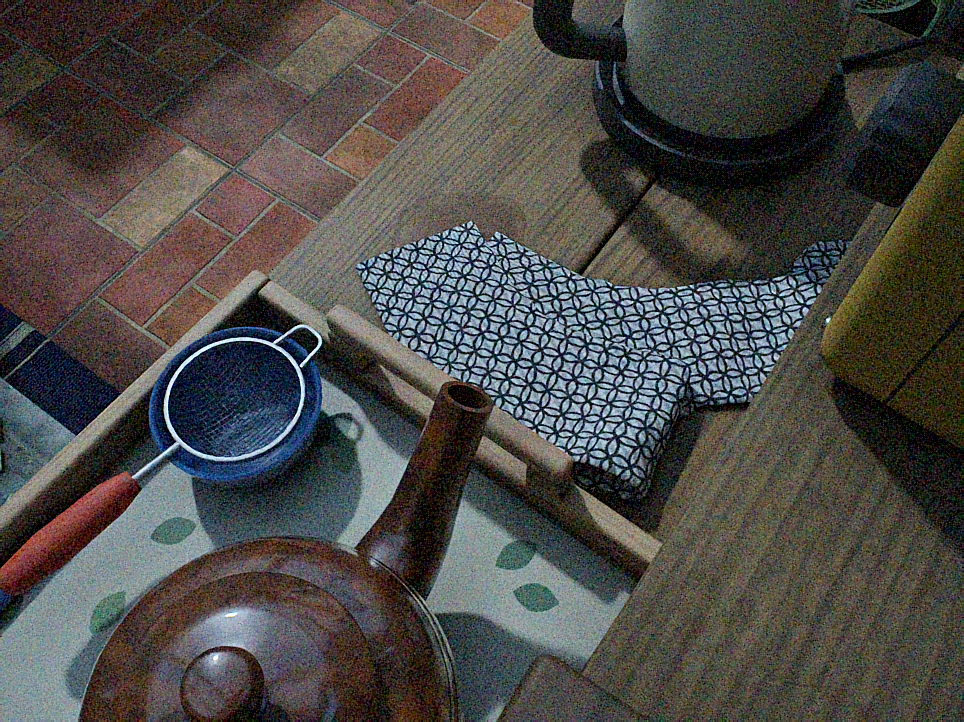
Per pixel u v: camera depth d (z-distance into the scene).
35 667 0.402
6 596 0.410
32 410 0.864
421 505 0.359
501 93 0.591
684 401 0.473
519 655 0.405
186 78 1.716
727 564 0.231
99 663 0.316
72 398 1.368
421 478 0.354
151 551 0.429
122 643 0.315
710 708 0.214
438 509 0.360
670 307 0.501
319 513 0.438
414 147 0.567
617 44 0.536
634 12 0.519
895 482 0.243
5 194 1.574
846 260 0.280
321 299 0.510
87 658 0.404
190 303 1.461
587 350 0.479
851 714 0.213
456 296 0.501
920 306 0.208
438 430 0.346
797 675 0.218
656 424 0.446
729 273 0.519
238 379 0.464
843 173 0.221
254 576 0.314
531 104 0.586
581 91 0.592
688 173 0.545
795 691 0.216
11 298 1.466
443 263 0.516
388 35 1.775
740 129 0.525
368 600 0.322
